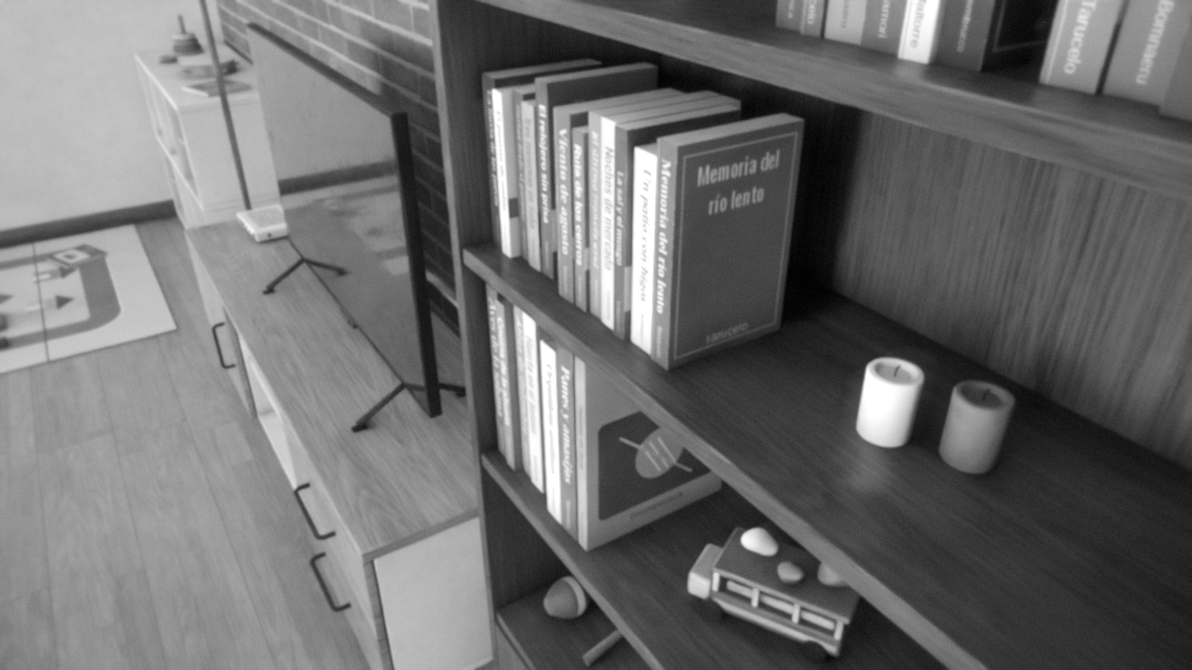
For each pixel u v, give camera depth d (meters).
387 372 1.796
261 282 2.181
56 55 3.448
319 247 1.935
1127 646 0.510
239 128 2.868
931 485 0.641
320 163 1.709
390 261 1.473
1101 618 0.528
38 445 2.398
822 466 0.661
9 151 3.498
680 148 0.682
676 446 1.034
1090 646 0.510
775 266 0.808
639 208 0.758
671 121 0.752
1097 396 0.705
